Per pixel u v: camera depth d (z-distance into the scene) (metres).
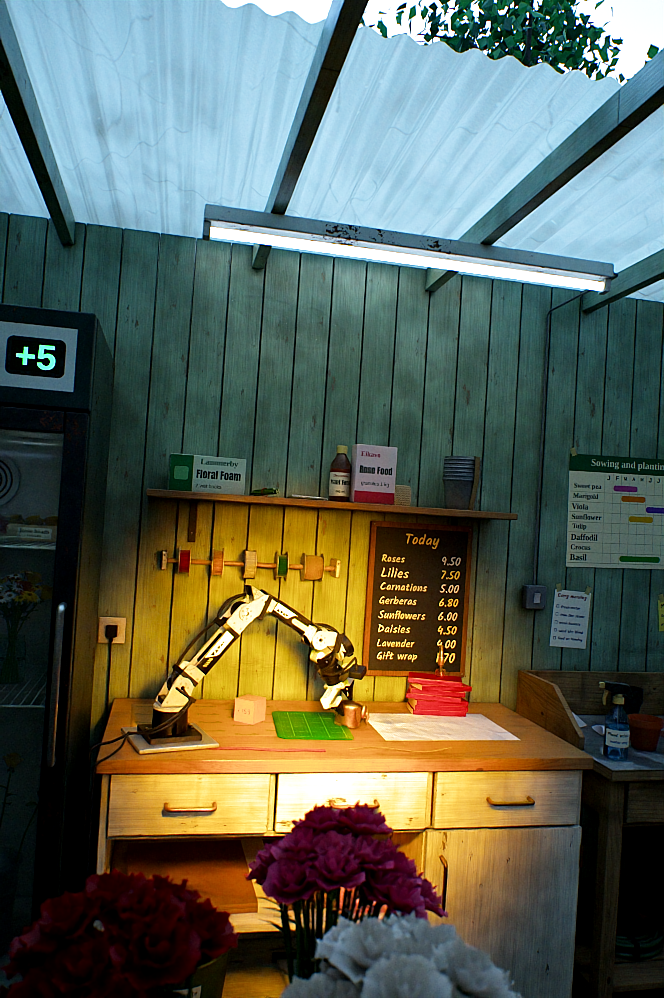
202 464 2.358
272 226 2.080
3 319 1.753
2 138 1.959
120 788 1.858
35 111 1.709
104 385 2.116
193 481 2.351
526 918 2.081
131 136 1.925
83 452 1.787
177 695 2.016
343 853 0.828
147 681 2.477
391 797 2.003
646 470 2.869
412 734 2.238
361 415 2.639
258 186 2.161
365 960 0.588
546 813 2.096
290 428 2.587
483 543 2.729
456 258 2.225
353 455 2.501
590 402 2.824
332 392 2.617
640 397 2.870
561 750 2.166
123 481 2.469
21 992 0.605
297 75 1.619
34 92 1.759
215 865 2.208
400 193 2.144
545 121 1.748
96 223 2.511
